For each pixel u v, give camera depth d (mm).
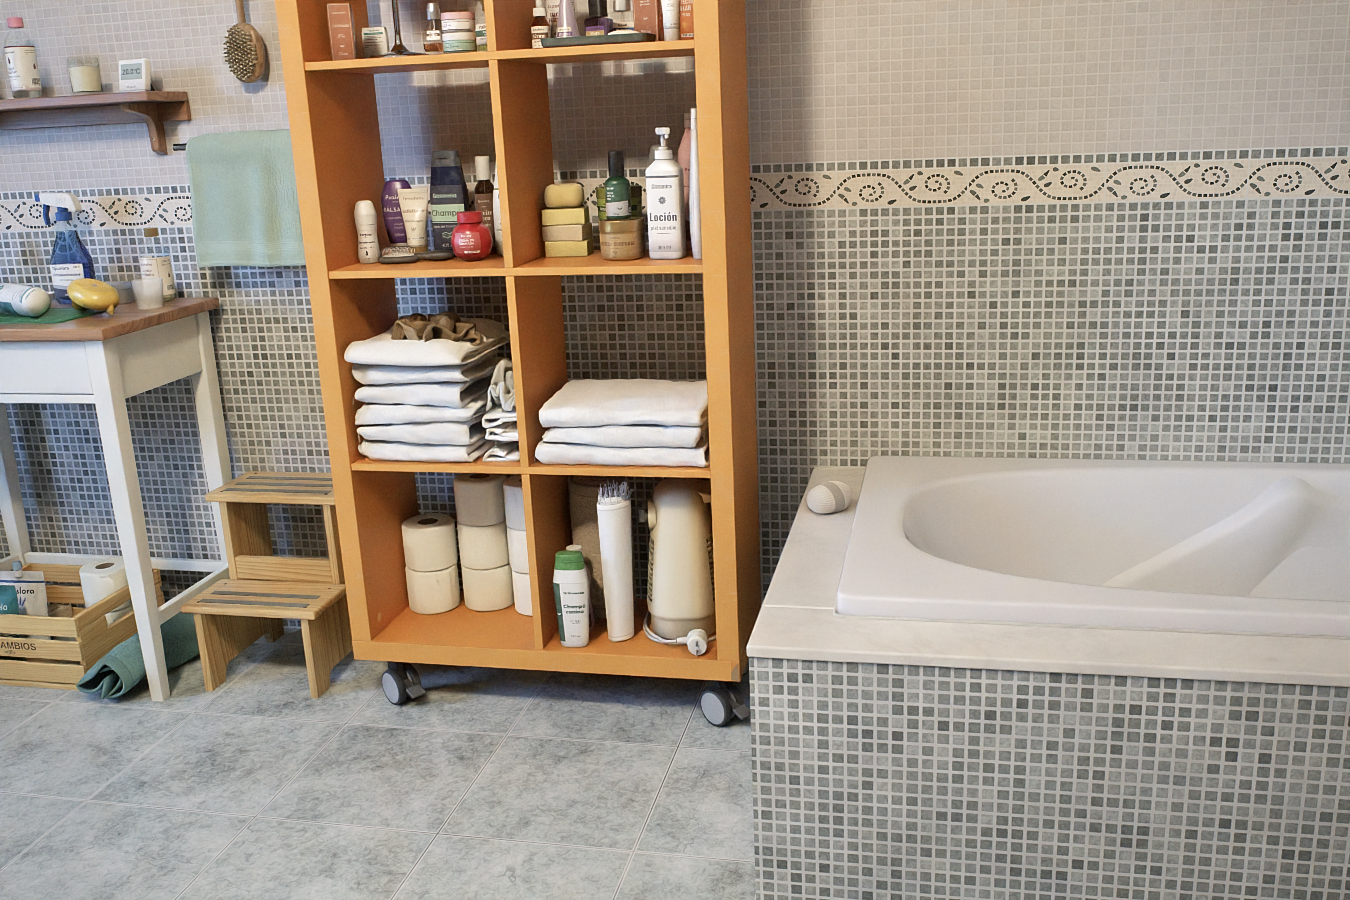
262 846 2019
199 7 2538
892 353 2429
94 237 2735
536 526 2325
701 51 2006
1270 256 2234
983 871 1725
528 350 2265
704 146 2046
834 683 1695
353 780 2213
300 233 2534
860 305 2417
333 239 2272
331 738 2370
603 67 2397
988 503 2315
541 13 2168
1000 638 1690
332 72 2256
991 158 2291
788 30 2305
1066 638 1681
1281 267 2235
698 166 2139
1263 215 2218
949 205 2330
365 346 2300
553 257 2315
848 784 1733
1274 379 2290
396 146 2529
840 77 2309
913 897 1760
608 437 2239
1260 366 2289
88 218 2726
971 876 1731
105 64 2617
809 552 2050
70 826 2099
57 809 2154
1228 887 1654
